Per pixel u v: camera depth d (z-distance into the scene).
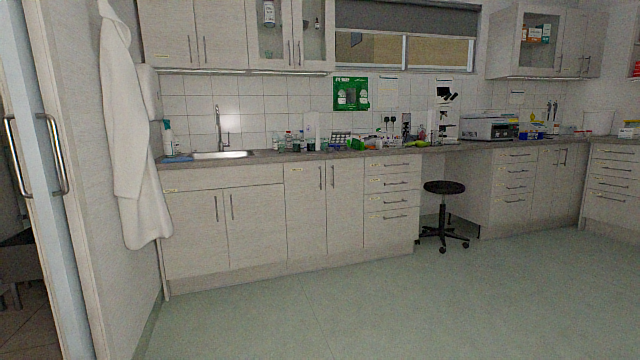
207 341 1.544
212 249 1.920
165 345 1.524
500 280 2.041
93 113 1.140
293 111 2.504
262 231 1.996
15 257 1.767
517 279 2.048
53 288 0.987
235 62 2.016
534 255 2.390
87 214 1.007
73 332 0.981
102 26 1.166
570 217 2.987
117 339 1.179
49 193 0.893
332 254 2.262
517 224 2.785
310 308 1.793
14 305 1.840
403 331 1.579
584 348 1.432
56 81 0.891
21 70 0.817
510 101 3.159
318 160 2.018
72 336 0.982
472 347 1.457
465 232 2.902
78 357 1.000
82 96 1.065
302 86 2.487
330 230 2.145
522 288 1.940
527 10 2.634
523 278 2.058
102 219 1.139
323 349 1.469
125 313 1.280
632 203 2.459
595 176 2.694
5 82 0.853
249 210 1.943
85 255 0.997
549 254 2.400
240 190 1.901
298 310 1.777
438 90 2.483
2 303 1.850
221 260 1.951
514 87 3.142
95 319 1.044
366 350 1.456
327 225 2.131
